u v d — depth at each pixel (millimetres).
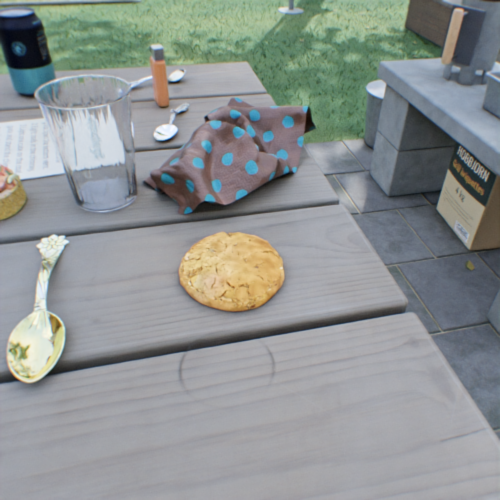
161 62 600
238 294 344
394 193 1872
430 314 1392
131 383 298
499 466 263
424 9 3676
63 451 262
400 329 340
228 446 267
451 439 274
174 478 252
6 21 591
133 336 327
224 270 356
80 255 393
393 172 1809
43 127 575
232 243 380
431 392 299
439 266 1554
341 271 387
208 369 308
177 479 252
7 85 686
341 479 255
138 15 4017
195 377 303
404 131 1704
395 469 260
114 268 382
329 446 269
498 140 1247
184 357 315
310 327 351
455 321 1364
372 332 337
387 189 1871
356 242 418
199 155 434
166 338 327
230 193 436
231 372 307
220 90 694
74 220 432
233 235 394
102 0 4315
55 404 285
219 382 300
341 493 249
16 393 290
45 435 269
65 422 276
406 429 279
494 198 1496
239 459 262
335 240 419
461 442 273
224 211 452
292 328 347
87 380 299
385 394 297
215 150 452
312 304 356
